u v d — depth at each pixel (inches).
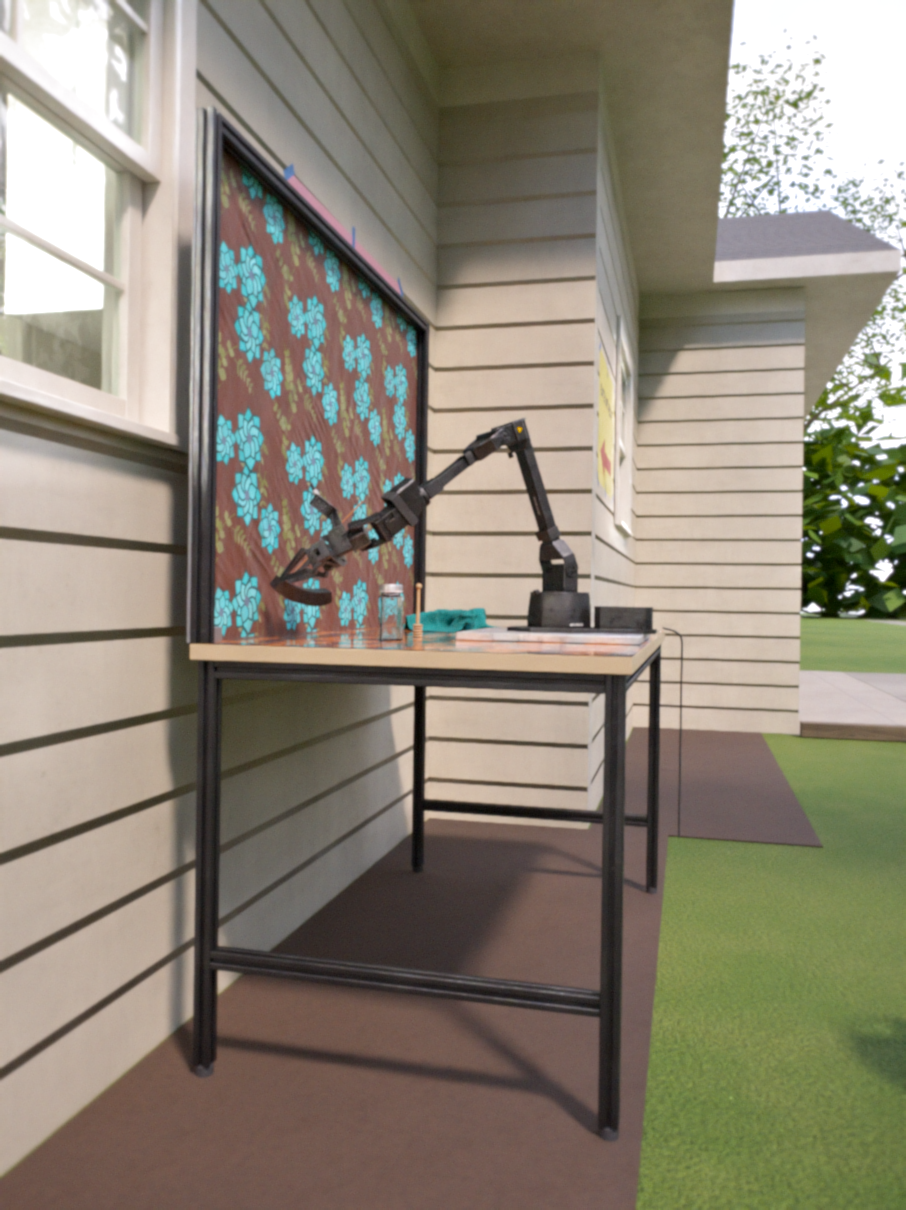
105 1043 61.75
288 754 89.42
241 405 69.28
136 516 64.28
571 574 76.74
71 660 57.74
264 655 61.47
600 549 146.20
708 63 135.41
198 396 62.69
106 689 61.26
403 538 107.10
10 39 52.38
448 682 58.82
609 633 75.26
